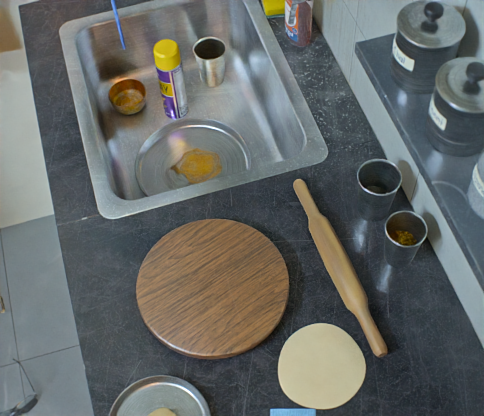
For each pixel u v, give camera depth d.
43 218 2.290
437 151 0.865
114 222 1.281
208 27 1.666
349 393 1.093
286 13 1.455
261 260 1.188
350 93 1.425
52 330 2.077
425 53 0.852
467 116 0.795
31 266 2.196
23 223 2.282
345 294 1.153
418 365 1.116
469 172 0.847
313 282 1.203
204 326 1.128
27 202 2.210
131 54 1.662
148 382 1.111
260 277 1.171
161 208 1.294
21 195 2.173
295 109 1.406
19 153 2.018
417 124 0.889
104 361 1.139
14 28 1.662
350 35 1.356
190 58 1.720
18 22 1.652
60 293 2.142
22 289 2.153
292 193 1.301
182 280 1.173
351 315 1.167
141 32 1.619
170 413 1.066
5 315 2.108
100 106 1.655
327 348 1.133
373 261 1.220
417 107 0.904
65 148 1.377
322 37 1.513
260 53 1.556
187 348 1.109
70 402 1.957
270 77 1.523
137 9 1.580
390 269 1.210
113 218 1.285
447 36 0.843
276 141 1.583
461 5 0.909
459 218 0.813
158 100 1.680
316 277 1.207
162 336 1.121
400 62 0.889
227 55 1.736
